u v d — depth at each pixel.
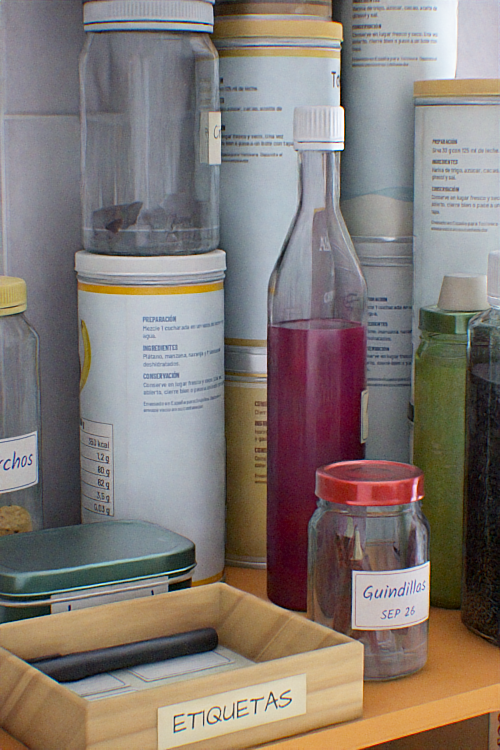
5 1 1.048
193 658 0.899
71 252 1.101
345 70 1.134
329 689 0.813
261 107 1.063
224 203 1.085
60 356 1.107
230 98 1.070
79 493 1.130
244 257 1.082
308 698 0.806
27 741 0.787
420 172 1.077
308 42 1.062
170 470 1.024
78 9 1.079
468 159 1.046
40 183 1.080
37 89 1.070
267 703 0.790
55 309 1.099
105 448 1.029
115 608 0.888
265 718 0.791
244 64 1.061
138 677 0.870
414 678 0.889
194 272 1.011
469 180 1.048
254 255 1.079
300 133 0.980
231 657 0.903
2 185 1.064
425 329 1.002
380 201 1.135
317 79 1.071
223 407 1.059
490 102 1.036
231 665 0.890
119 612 0.890
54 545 0.938
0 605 0.886
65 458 1.120
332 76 1.083
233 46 1.063
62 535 0.962
